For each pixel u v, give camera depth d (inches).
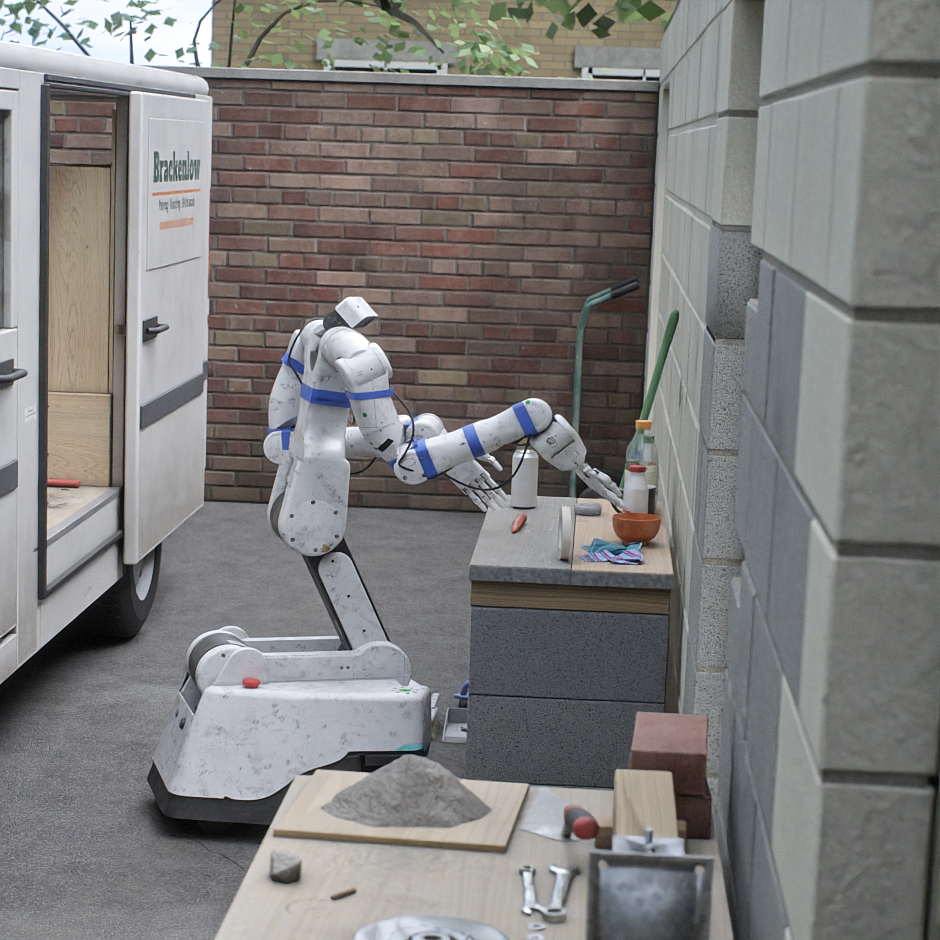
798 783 89.04
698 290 199.63
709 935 101.50
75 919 186.91
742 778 118.45
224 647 210.19
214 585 328.80
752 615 116.76
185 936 183.88
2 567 217.50
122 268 267.56
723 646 172.00
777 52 118.33
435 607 318.29
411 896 110.18
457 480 207.14
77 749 238.36
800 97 103.60
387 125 391.07
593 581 197.80
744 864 114.26
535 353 396.04
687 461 204.38
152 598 296.66
